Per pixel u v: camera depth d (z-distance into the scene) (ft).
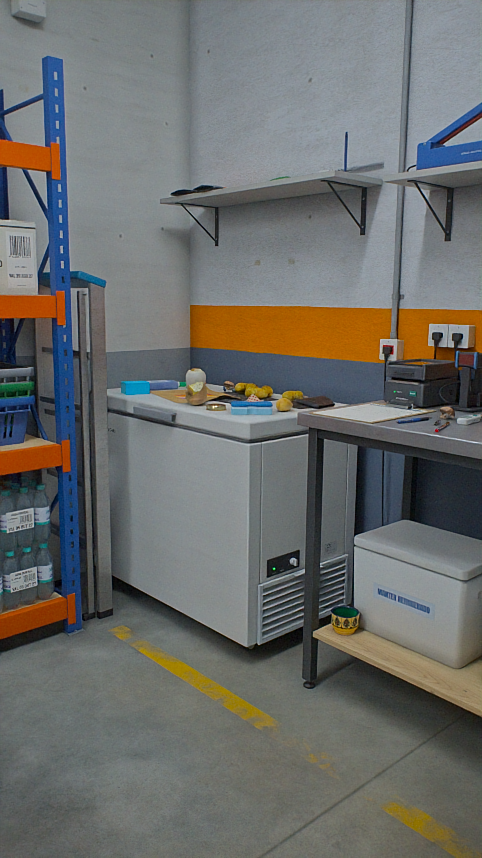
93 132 9.805
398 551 6.994
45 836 5.449
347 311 8.980
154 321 10.909
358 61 8.434
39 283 9.273
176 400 8.931
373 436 6.399
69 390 8.265
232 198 9.621
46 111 7.693
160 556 9.003
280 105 9.426
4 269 7.824
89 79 9.659
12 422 8.241
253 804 5.814
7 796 5.881
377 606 7.283
